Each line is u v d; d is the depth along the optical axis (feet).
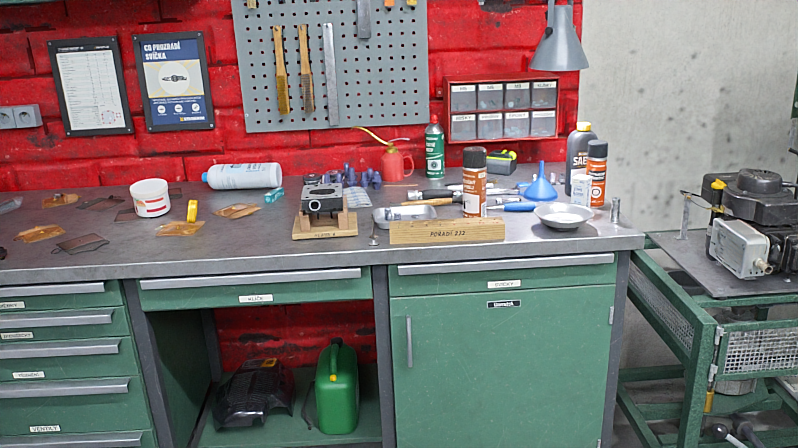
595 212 5.856
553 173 6.675
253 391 7.093
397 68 6.983
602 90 7.250
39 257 5.384
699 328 5.278
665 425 7.499
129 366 5.662
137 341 5.651
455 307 5.603
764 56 7.197
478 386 5.906
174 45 6.821
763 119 7.460
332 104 6.983
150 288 5.283
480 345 5.751
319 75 6.968
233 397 7.008
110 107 7.016
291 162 7.395
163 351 6.375
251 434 6.970
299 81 6.980
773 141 7.563
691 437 5.619
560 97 7.286
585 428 6.141
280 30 6.673
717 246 5.831
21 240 5.778
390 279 5.484
